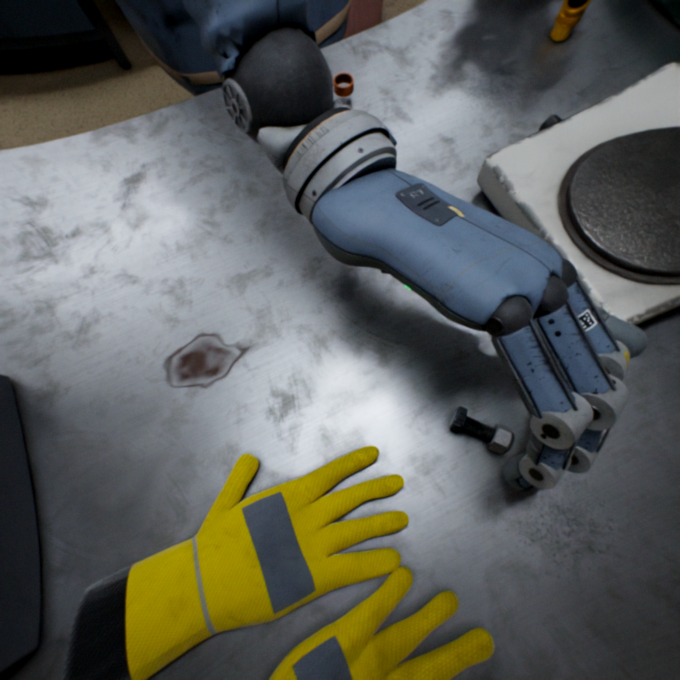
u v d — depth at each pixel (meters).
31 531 0.372
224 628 0.327
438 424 0.398
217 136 0.525
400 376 0.415
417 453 0.390
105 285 0.461
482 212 0.302
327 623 0.348
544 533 0.364
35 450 0.404
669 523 0.366
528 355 0.246
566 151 0.436
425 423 0.399
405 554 0.362
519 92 0.530
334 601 0.353
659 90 0.452
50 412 0.416
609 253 0.383
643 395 0.401
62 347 0.438
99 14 1.666
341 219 0.279
